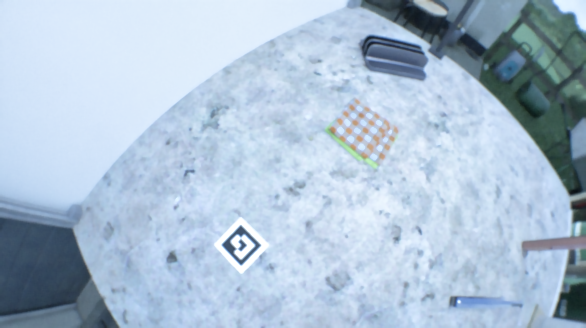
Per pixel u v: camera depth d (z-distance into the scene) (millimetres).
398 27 518
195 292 273
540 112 1169
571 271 315
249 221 313
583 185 647
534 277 246
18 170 149
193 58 344
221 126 372
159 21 229
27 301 396
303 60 435
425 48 482
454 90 421
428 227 305
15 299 321
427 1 1204
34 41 90
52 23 97
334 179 336
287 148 355
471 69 1513
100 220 307
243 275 285
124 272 276
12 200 149
